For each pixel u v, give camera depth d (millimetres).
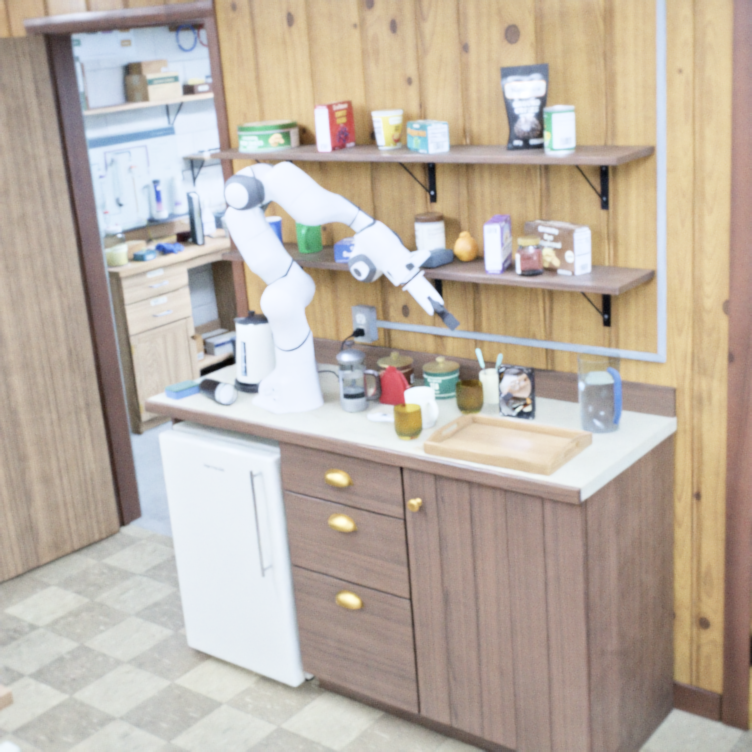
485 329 3388
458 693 3126
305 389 3355
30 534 4507
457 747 3244
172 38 6462
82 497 4655
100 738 3420
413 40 3260
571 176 3075
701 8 2743
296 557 3378
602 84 2947
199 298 6874
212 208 6867
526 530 2825
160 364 6001
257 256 3253
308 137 3598
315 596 3375
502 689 3022
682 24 2778
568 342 3226
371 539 3165
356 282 3643
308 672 3492
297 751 3284
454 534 2973
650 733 3213
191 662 3791
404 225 3464
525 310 3284
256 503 3335
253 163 3773
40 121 4269
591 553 2769
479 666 3051
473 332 3405
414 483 3009
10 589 4401
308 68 3521
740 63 2703
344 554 3248
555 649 2874
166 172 6405
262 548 3433
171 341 6042
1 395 4325
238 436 3493
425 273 3108
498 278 3051
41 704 3620
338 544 3252
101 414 4660
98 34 6059
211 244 6187
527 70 2977
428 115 3303
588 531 2741
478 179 3257
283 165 3157
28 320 4359
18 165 4232
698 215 2892
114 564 4540
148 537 4758
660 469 3037
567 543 2759
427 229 3289
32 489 4483
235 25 3653
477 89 3177
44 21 4193
